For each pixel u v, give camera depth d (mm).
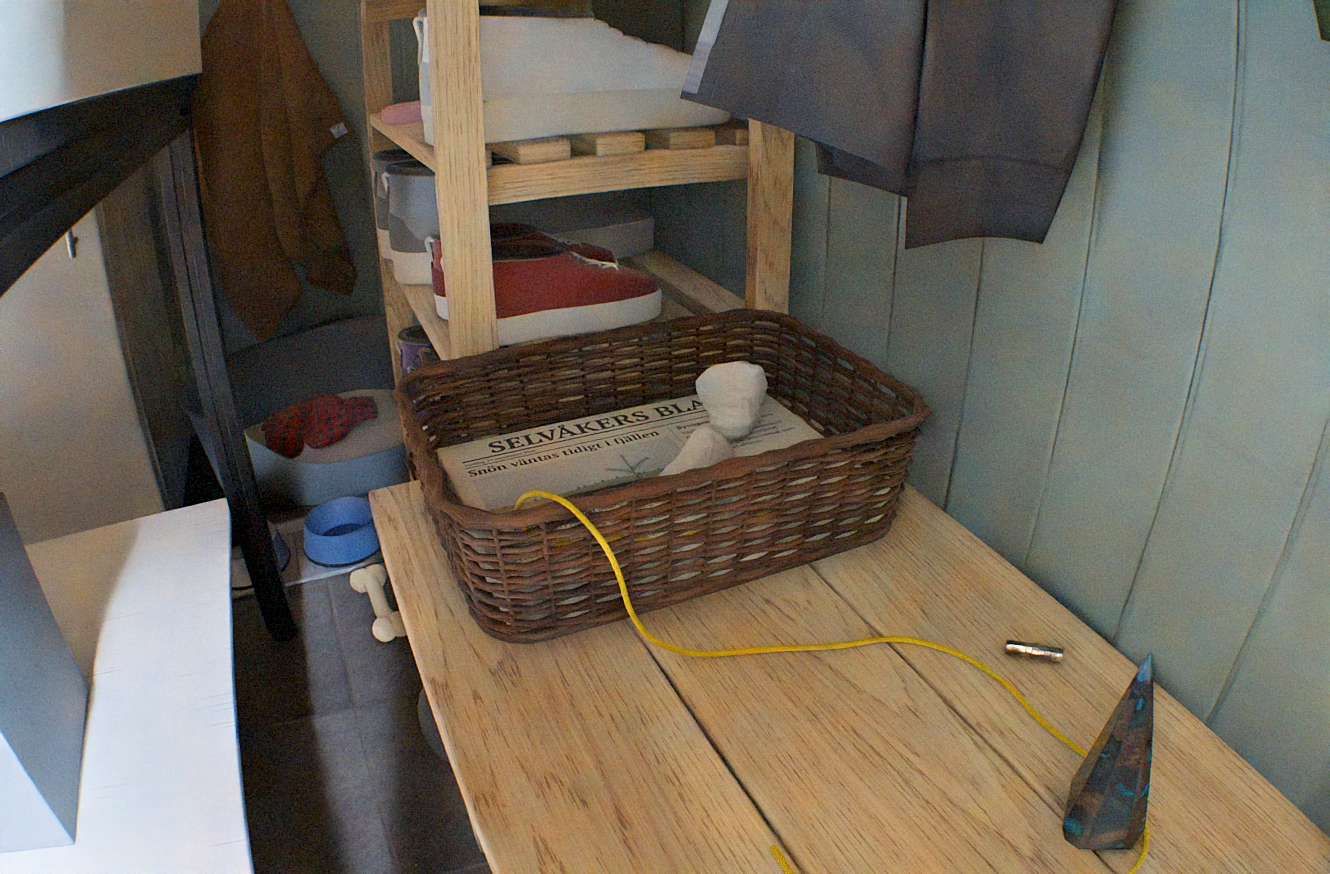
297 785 939
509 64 622
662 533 549
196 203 867
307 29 1497
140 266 1348
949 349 609
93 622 839
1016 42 372
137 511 1252
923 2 334
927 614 524
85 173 392
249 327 1605
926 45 340
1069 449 515
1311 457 338
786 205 723
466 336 658
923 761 417
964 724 438
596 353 684
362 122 1649
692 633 516
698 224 940
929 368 636
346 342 1818
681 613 533
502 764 424
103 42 343
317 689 1093
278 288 1581
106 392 1146
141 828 597
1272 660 375
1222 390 390
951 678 471
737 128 697
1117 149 417
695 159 690
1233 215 355
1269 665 377
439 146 581
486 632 516
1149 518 458
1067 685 457
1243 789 362
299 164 1521
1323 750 337
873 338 694
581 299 746
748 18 361
